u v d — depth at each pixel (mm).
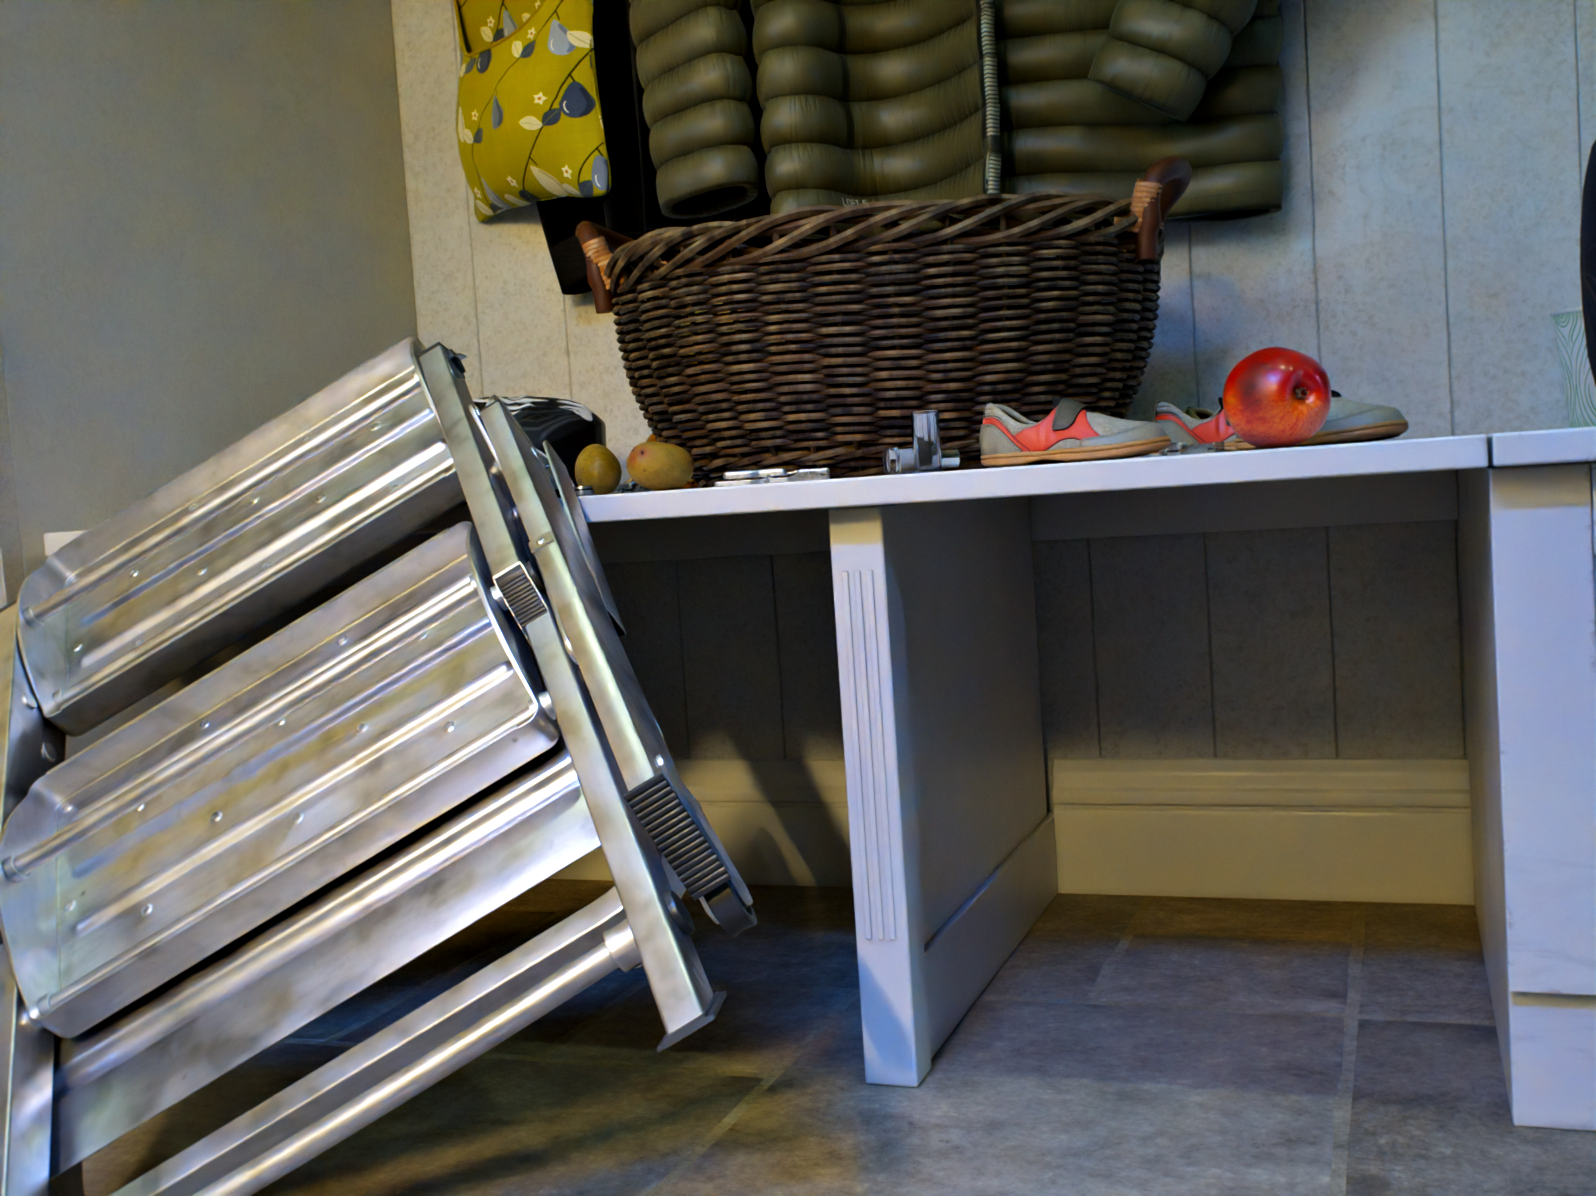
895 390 1342
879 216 1300
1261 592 1721
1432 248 1633
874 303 1314
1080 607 1791
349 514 1310
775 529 1890
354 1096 949
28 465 1471
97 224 1562
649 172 1814
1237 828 1731
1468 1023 1316
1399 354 1652
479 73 1881
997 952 1534
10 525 1450
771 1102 1245
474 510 1130
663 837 890
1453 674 1660
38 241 1493
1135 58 1559
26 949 1040
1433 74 1619
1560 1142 1081
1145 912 1707
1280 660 1720
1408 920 1613
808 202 1665
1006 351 1329
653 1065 1345
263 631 1766
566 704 987
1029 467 1150
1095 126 1658
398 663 1125
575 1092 1294
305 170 1867
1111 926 1662
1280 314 1690
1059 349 1338
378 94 2009
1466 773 1652
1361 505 1656
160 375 1634
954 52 1649
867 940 1257
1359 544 1682
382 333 1996
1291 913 1665
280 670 1174
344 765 1072
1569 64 1575
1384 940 1552
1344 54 1647
